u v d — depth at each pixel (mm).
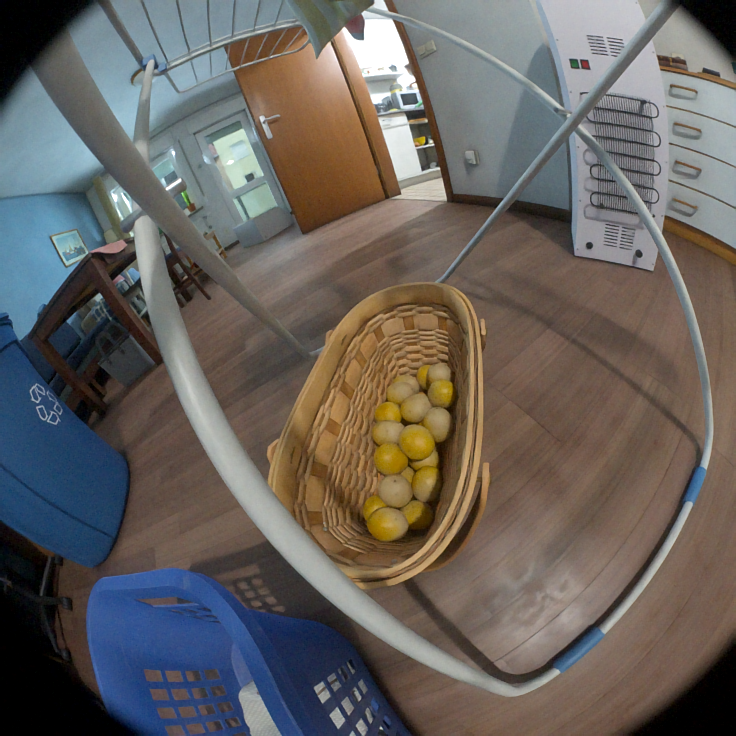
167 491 468
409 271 899
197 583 110
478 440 217
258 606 254
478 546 277
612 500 240
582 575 187
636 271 554
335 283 1008
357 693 122
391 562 197
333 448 345
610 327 457
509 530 278
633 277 541
